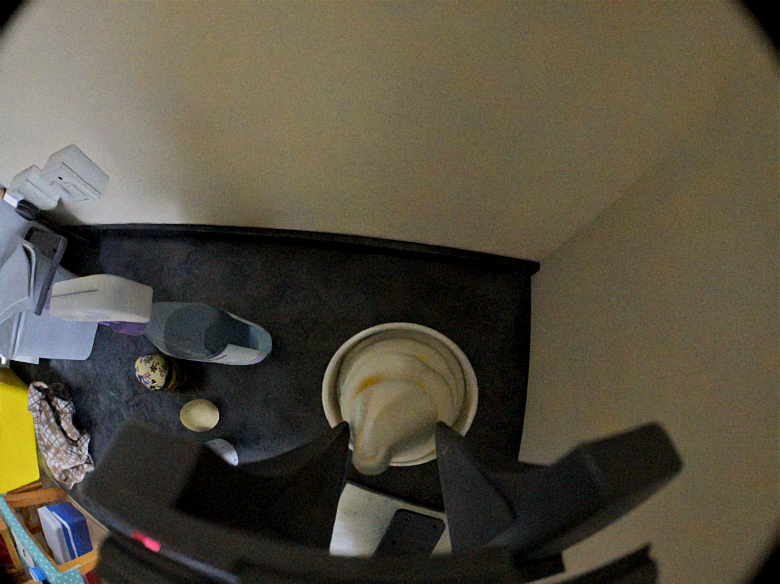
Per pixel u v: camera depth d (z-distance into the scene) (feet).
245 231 1.276
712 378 0.309
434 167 0.779
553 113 0.496
